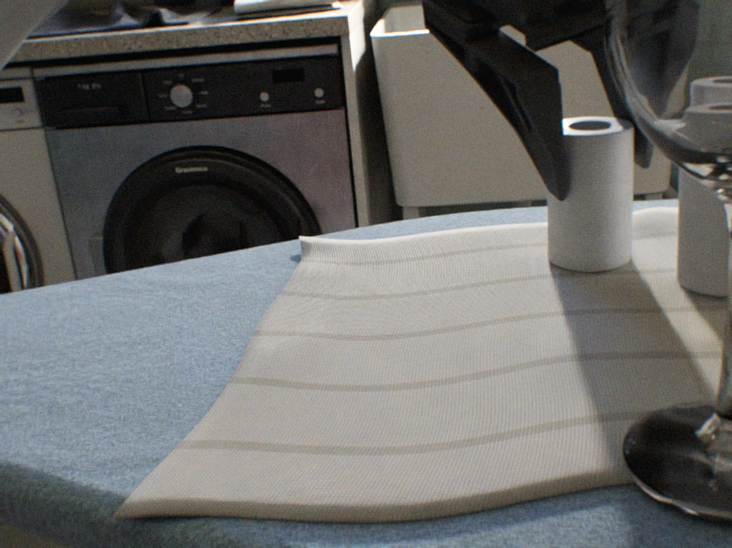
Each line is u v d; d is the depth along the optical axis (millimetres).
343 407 377
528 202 2010
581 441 337
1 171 1883
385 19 1935
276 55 1712
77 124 1804
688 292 450
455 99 1690
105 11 2220
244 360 423
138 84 1759
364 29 1910
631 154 471
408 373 399
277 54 1711
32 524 355
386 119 1733
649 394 364
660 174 1712
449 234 560
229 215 2283
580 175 466
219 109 1760
